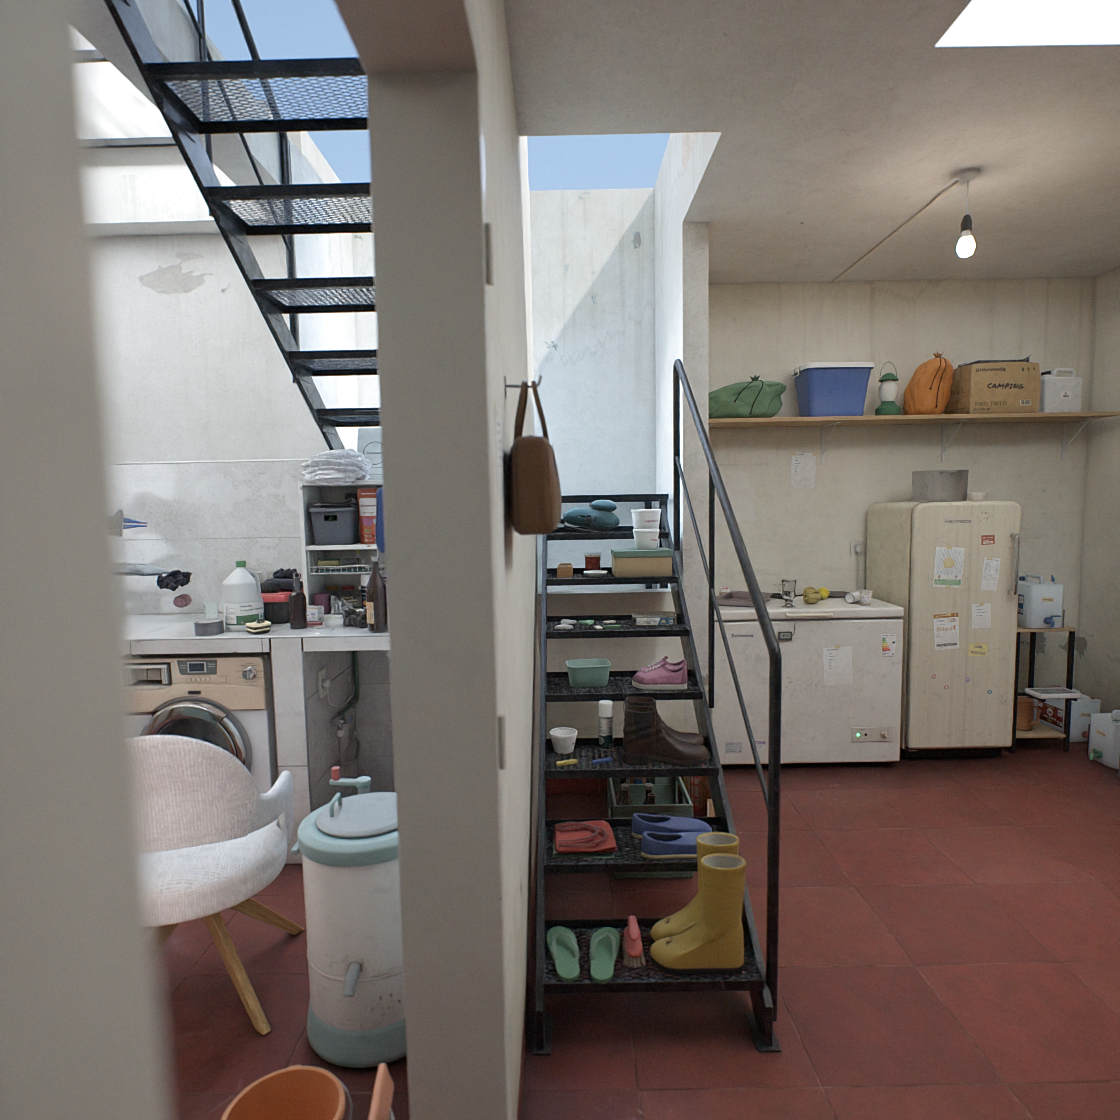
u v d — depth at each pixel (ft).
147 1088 0.598
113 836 0.561
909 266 12.863
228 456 11.020
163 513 11.090
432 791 3.816
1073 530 14.140
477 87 3.473
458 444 3.639
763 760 12.294
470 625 3.728
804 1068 5.872
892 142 8.317
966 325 13.773
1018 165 8.948
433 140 3.498
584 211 13.611
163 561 11.162
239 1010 6.678
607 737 8.299
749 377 13.891
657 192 13.130
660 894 8.524
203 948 7.632
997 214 10.519
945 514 12.049
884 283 13.707
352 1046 5.897
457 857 3.850
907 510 12.357
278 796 6.727
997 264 12.827
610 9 5.971
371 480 10.198
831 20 6.155
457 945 3.899
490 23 4.538
